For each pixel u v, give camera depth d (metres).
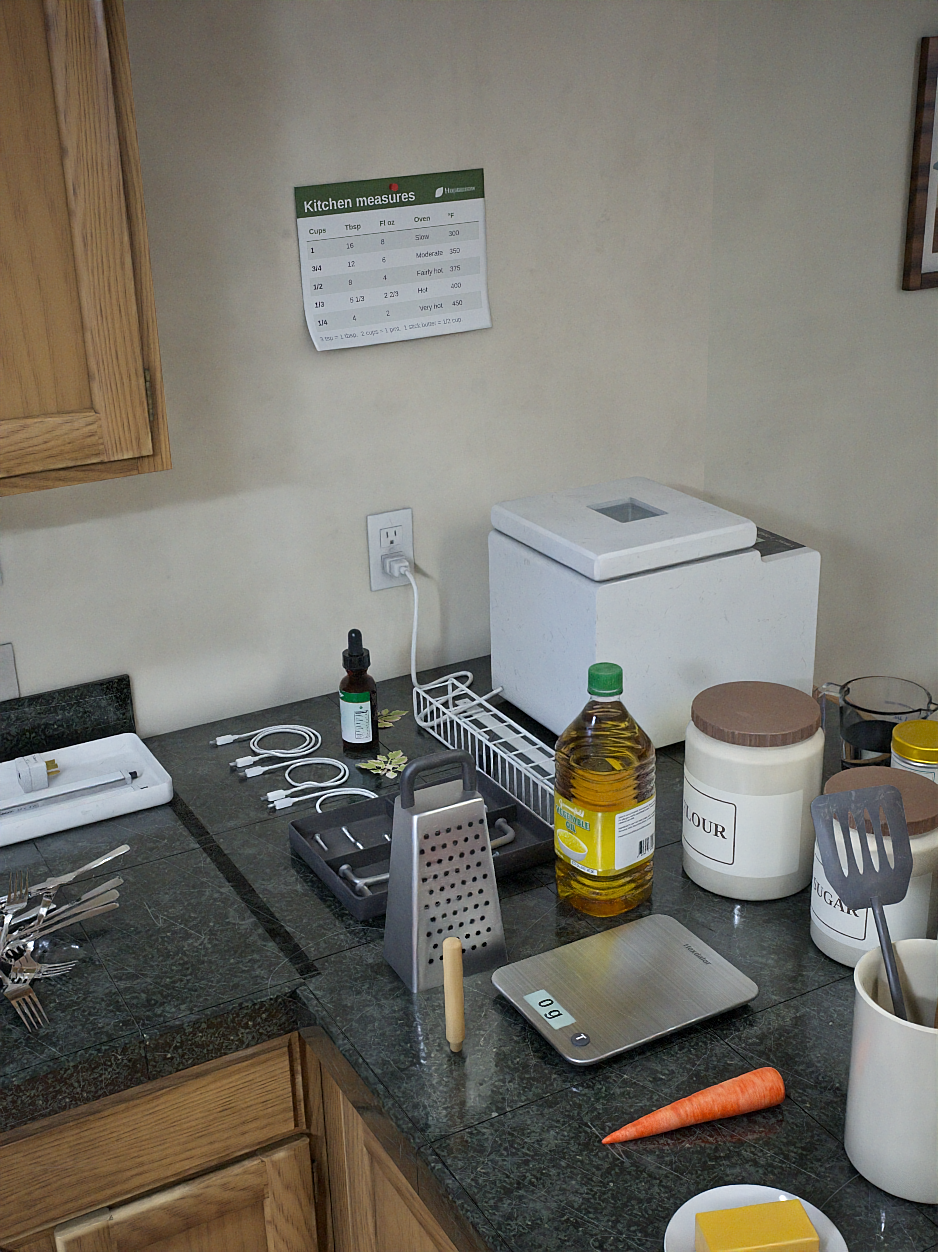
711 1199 1.203
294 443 2.033
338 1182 1.636
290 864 1.737
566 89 2.064
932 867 1.471
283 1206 1.617
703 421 2.362
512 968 1.502
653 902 1.640
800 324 2.395
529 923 1.609
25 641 1.937
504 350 2.147
